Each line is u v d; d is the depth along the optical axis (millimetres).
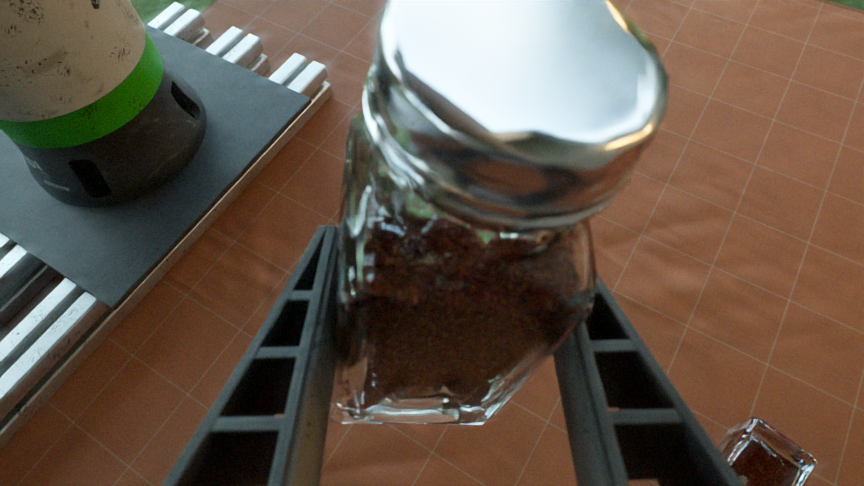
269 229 521
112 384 454
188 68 568
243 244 515
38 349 429
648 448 93
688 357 442
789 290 466
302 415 91
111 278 450
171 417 438
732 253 486
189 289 494
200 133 514
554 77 72
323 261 118
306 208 531
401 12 74
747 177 525
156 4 1909
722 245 490
